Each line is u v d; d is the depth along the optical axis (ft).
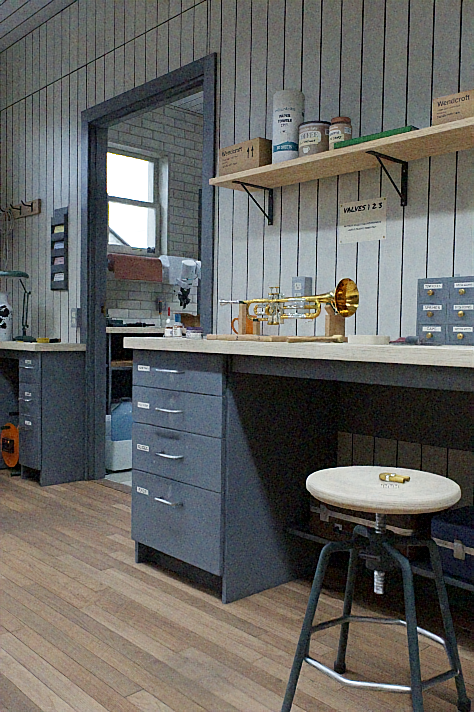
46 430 12.306
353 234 8.143
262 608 7.079
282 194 9.002
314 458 8.057
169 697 5.341
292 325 8.913
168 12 10.754
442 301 6.640
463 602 7.151
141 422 8.133
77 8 12.825
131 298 18.155
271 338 6.488
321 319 8.544
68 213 13.231
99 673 5.693
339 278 8.319
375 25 7.862
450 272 7.214
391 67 7.710
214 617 6.839
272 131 8.244
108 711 5.133
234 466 7.163
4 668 5.750
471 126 6.195
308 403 7.937
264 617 6.863
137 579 7.839
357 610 7.068
